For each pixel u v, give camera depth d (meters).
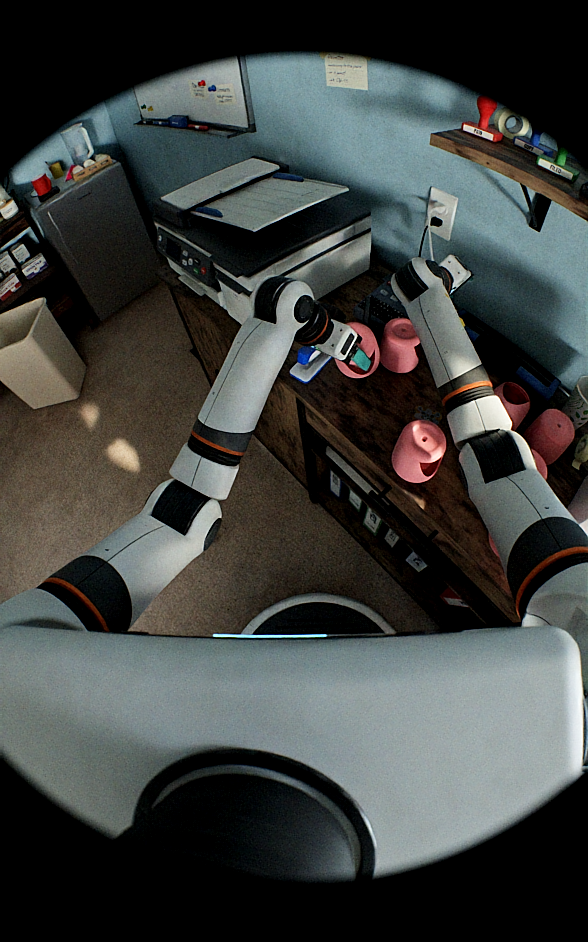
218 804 0.081
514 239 0.598
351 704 0.119
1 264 1.494
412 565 1.194
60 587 0.281
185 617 1.293
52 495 1.540
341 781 0.107
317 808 0.097
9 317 1.445
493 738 0.108
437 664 0.124
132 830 0.068
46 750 0.112
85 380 1.809
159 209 0.768
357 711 0.118
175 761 0.112
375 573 1.316
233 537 1.409
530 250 0.587
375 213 0.835
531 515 0.311
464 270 0.558
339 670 0.126
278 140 0.852
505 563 0.319
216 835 0.062
